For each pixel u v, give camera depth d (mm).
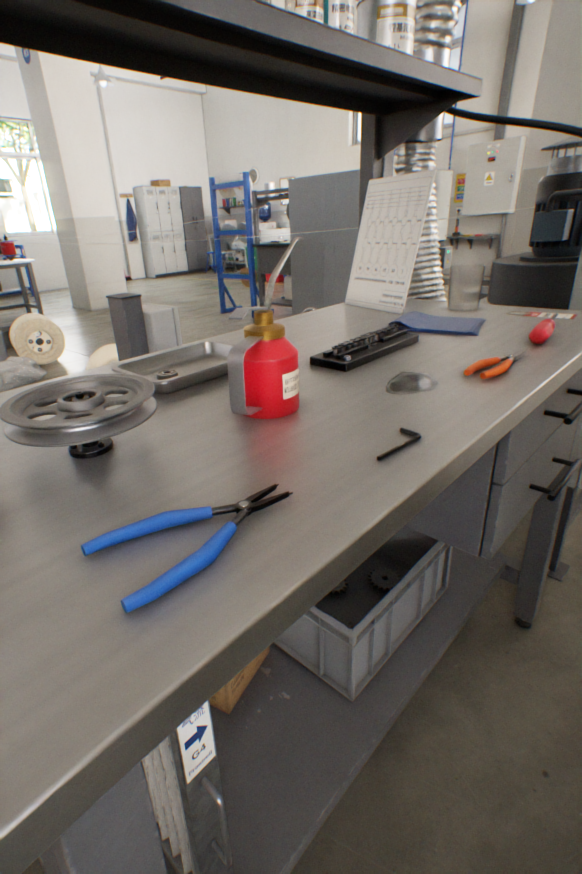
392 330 823
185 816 557
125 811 280
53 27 604
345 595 1127
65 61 5640
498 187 6871
